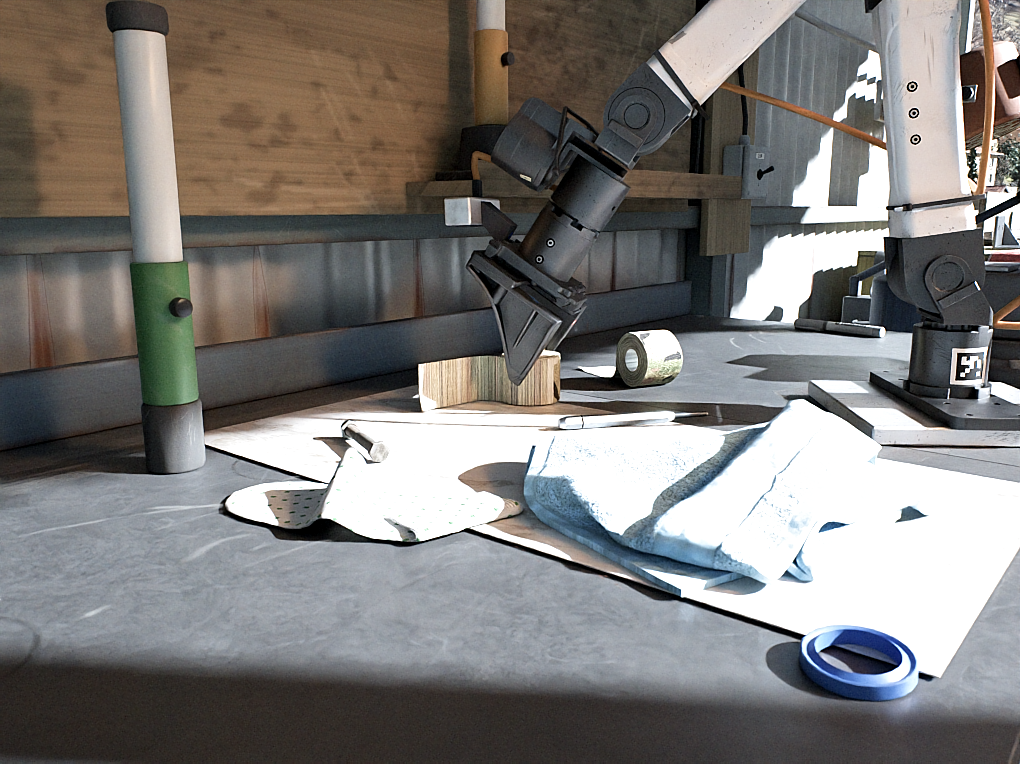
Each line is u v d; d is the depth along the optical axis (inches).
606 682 13.29
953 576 16.85
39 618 15.43
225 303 35.12
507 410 30.85
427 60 36.78
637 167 50.79
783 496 17.71
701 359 41.70
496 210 31.59
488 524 19.70
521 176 30.09
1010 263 38.51
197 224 31.28
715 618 15.35
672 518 17.22
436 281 44.29
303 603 15.98
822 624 14.92
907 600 15.83
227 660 13.97
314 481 23.16
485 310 42.64
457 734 11.98
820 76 79.59
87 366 27.77
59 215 26.00
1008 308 28.07
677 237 62.30
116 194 27.24
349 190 34.42
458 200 30.09
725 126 60.29
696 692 13.01
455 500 20.80
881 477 19.34
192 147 29.02
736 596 16.01
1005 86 81.22
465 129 36.89
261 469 24.24
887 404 29.34
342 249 39.36
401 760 11.42
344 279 39.66
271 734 12.00
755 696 12.89
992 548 18.23
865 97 89.14
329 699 12.85
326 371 35.38
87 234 28.30
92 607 15.85
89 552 18.40
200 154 29.27
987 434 26.13
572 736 11.93
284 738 11.90
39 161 25.36
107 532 19.53
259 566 17.65
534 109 29.55
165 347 23.11
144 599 16.17
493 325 43.26
